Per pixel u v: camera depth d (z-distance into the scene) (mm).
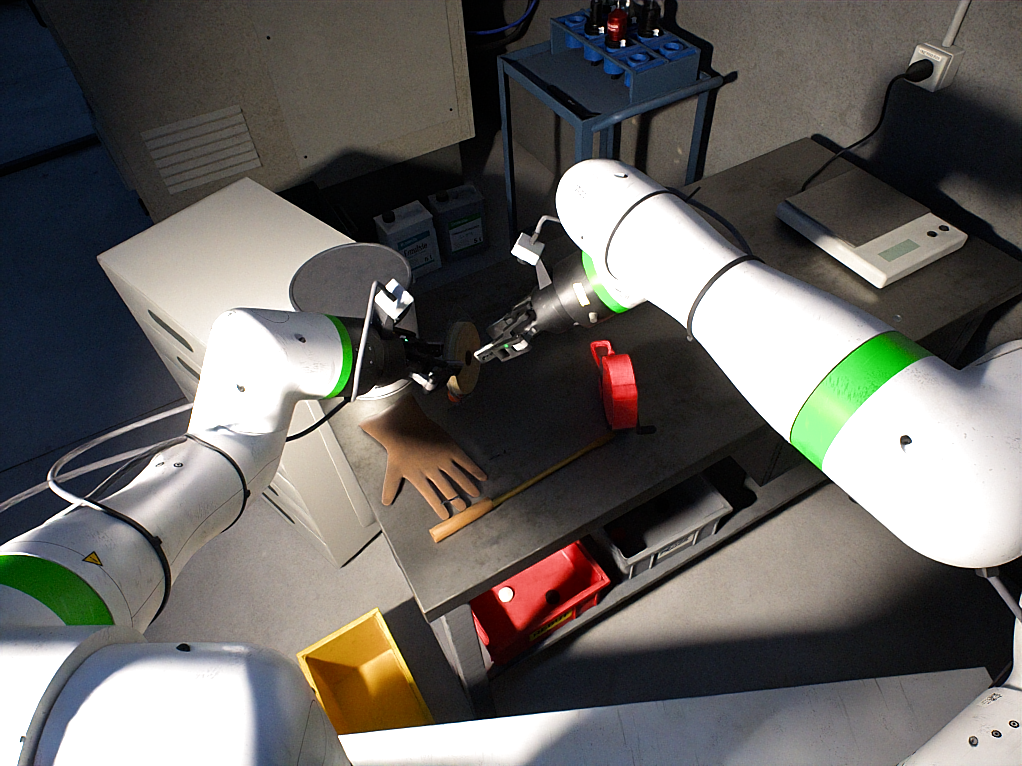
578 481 1083
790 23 1705
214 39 2034
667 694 1672
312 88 2261
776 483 1783
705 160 2184
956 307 1286
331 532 1766
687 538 1628
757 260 643
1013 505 457
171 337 1474
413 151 2602
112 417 2330
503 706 1673
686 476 1112
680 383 1202
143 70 1995
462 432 1157
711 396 1179
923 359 520
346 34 2205
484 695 1409
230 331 721
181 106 2105
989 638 1720
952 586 1810
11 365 2515
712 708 931
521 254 912
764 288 596
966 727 704
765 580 1844
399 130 2513
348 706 1687
